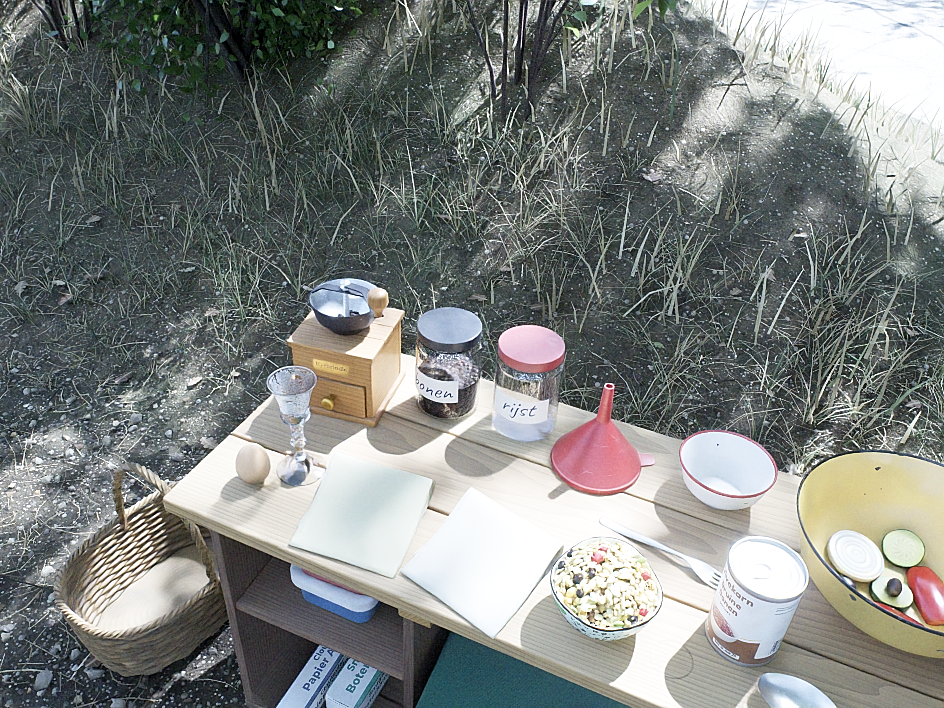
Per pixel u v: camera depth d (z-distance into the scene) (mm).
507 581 874
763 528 968
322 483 967
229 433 1831
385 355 1080
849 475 936
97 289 2138
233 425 1838
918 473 929
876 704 790
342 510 945
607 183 1948
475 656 1077
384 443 1060
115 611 1435
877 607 756
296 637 1365
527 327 1057
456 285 1937
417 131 2093
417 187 2046
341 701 1255
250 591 1166
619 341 1810
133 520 1451
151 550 1502
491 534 911
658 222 1897
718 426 1701
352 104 2159
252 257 2089
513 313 1882
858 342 1746
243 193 2164
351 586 895
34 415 1863
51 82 2446
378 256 2010
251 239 2109
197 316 2044
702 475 1028
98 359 2005
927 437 1640
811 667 820
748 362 1750
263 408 1106
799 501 870
